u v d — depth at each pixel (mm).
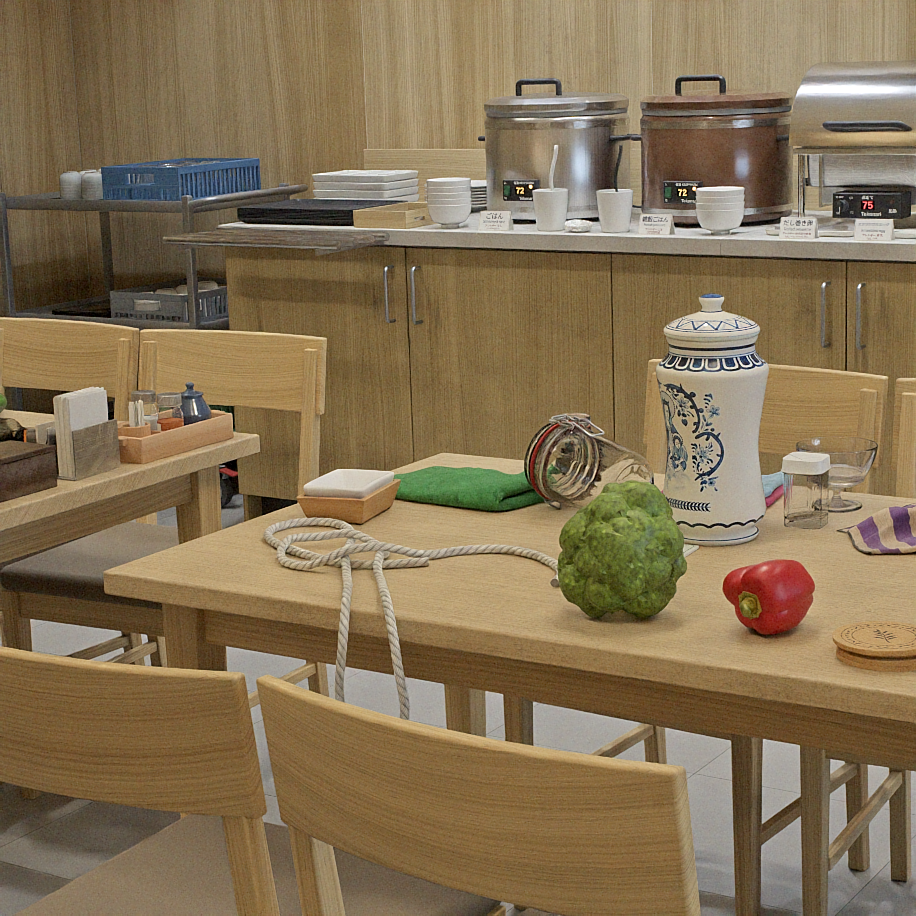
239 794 1739
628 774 1458
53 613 3487
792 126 4660
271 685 1674
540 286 4872
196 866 2193
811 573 2250
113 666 1738
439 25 5702
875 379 3037
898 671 1897
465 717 2936
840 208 4607
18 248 6347
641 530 2054
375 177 5489
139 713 1740
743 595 2019
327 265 5214
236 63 6125
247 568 2358
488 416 5029
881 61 4687
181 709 1723
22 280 6373
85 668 1746
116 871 2188
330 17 5902
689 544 2396
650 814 1463
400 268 5089
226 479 5815
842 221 4850
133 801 1779
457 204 4995
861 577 2226
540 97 5019
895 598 2140
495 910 2160
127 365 3852
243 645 2356
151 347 3809
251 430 5464
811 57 5113
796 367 3144
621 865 1489
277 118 6080
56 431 2883
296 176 6083
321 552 2420
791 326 4531
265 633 2334
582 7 5442
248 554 2423
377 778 1599
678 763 3662
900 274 4366
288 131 6067
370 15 5824
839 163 4649
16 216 6328
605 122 5025
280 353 3700
